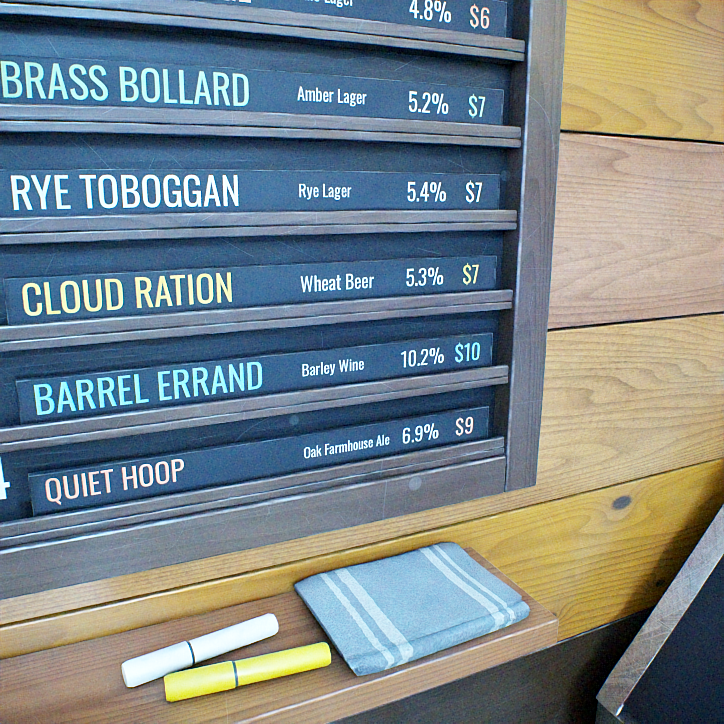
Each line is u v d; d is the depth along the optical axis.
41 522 0.540
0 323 0.515
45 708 0.525
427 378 0.669
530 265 0.685
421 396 0.697
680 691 0.779
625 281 0.802
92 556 0.559
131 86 0.505
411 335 0.676
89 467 0.557
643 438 0.878
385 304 0.630
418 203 0.632
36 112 0.474
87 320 0.522
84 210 0.511
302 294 0.603
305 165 0.590
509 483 0.739
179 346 0.579
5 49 0.474
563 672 0.920
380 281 0.633
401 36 0.578
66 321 0.516
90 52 0.499
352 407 0.665
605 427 0.842
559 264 0.752
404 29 0.578
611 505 0.880
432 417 0.693
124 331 0.537
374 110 0.592
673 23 0.747
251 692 0.550
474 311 0.676
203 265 0.572
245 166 0.568
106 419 0.545
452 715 0.845
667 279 0.832
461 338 0.687
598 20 0.702
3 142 0.488
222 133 0.533
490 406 0.739
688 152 0.800
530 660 0.884
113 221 0.513
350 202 0.603
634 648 0.860
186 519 0.588
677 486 0.932
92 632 0.615
